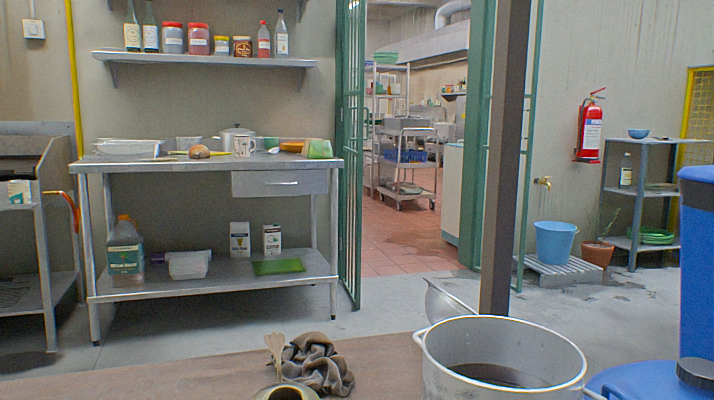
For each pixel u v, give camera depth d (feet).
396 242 13.464
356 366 2.778
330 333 7.998
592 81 11.431
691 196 4.006
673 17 11.765
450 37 26.403
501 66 3.446
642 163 10.815
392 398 2.478
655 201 12.596
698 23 12.005
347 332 8.042
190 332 7.960
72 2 8.248
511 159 3.530
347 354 2.912
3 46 8.082
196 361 2.807
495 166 3.564
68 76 8.417
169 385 2.564
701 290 4.023
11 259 8.654
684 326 4.208
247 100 9.319
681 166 12.494
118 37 8.528
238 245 9.252
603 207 12.157
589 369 7.011
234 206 9.593
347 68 9.279
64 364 6.934
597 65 11.394
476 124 10.766
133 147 7.906
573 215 11.941
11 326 8.084
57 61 8.333
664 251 12.979
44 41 8.231
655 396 2.953
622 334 8.125
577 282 10.487
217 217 9.537
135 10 8.531
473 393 1.860
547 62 11.008
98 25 8.412
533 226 11.665
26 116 8.344
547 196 11.630
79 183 6.998
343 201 9.963
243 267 8.737
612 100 11.682
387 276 10.736
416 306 9.138
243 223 9.311
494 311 3.717
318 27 9.458
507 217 3.605
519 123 3.497
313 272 8.529
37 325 8.133
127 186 8.983
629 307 9.246
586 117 11.037
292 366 2.609
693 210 4.014
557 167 11.569
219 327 8.154
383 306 9.114
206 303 9.131
